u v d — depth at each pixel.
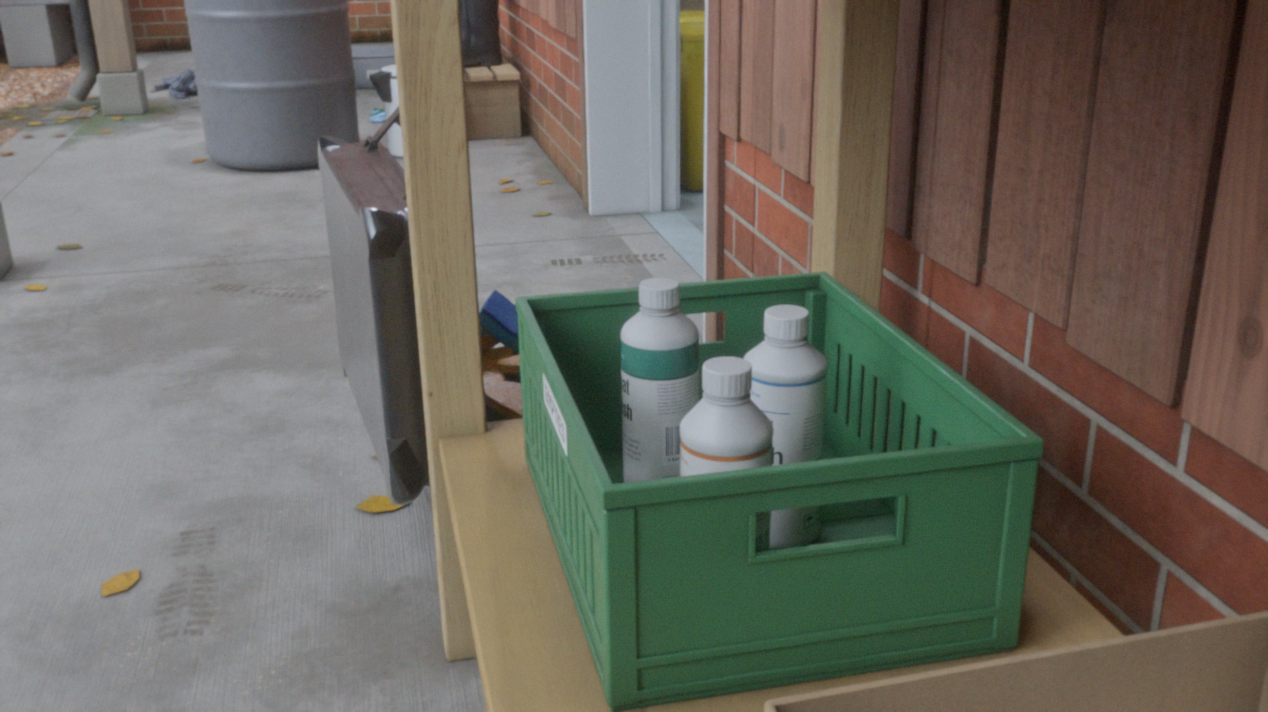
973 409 0.901
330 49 3.695
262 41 3.573
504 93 4.143
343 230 1.479
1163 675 0.570
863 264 1.288
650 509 0.781
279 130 3.671
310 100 3.682
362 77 5.270
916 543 0.836
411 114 1.132
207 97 3.696
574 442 0.858
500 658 0.891
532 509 1.104
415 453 1.362
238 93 3.629
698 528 0.794
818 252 1.314
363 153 1.572
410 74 1.120
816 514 1.021
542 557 1.024
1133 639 0.557
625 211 3.196
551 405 0.976
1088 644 0.553
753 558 0.809
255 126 3.660
